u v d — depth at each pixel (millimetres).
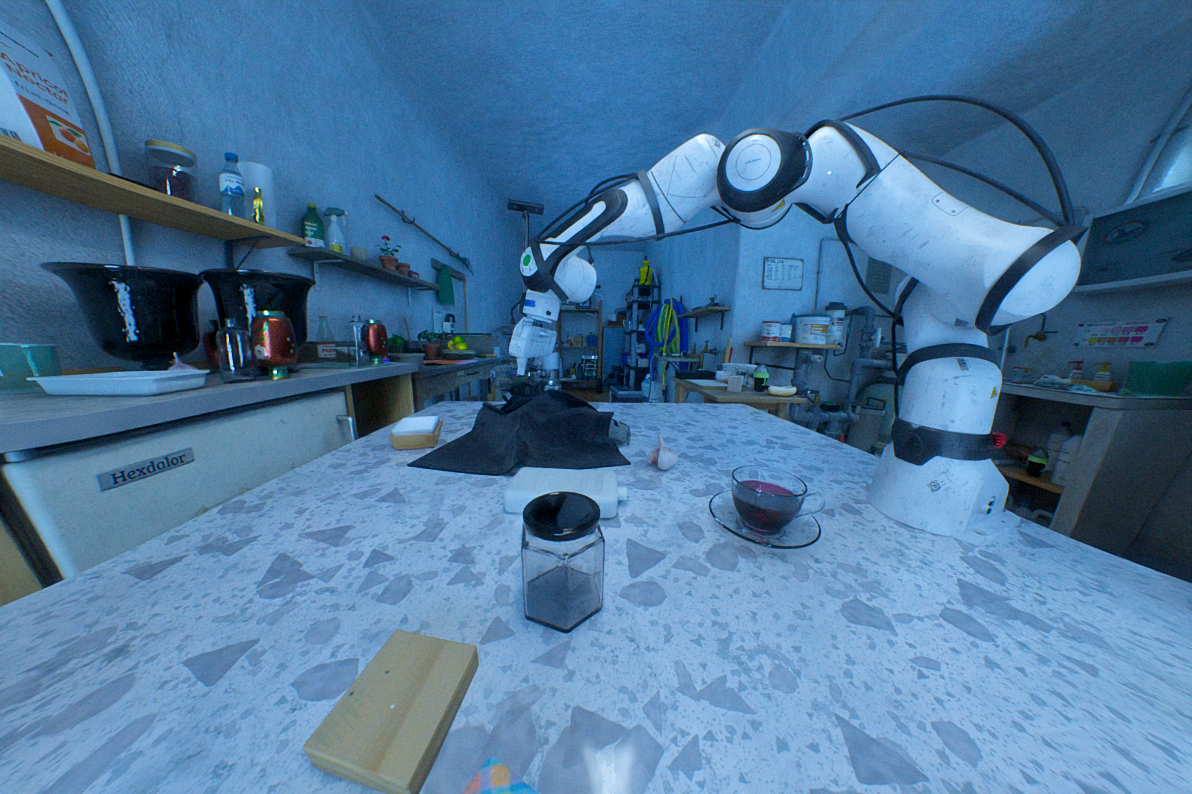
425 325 2230
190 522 326
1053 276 218
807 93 1231
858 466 574
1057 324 1181
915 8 764
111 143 552
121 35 566
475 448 643
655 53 1637
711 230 2494
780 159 338
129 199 525
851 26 912
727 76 1768
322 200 1241
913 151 1719
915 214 309
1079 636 185
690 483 508
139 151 605
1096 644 179
